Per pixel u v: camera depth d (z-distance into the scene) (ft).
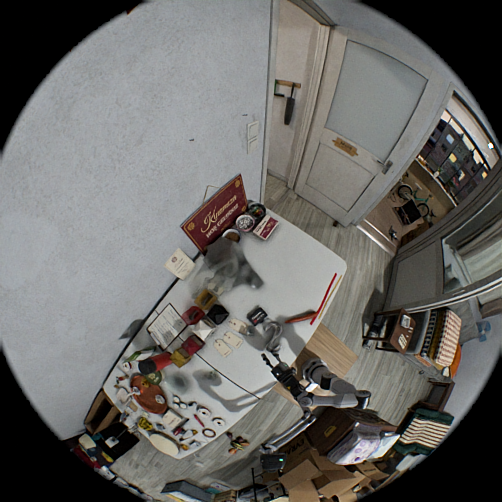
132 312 1.904
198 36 0.335
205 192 2.022
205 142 1.441
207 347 2.102
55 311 0.583
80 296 0.920
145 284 1.933
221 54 0.634
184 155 1.343
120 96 0.422
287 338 2.174
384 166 2.780
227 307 2.372
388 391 2.866
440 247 2.443
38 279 0.378
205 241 2.520
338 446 1.243
